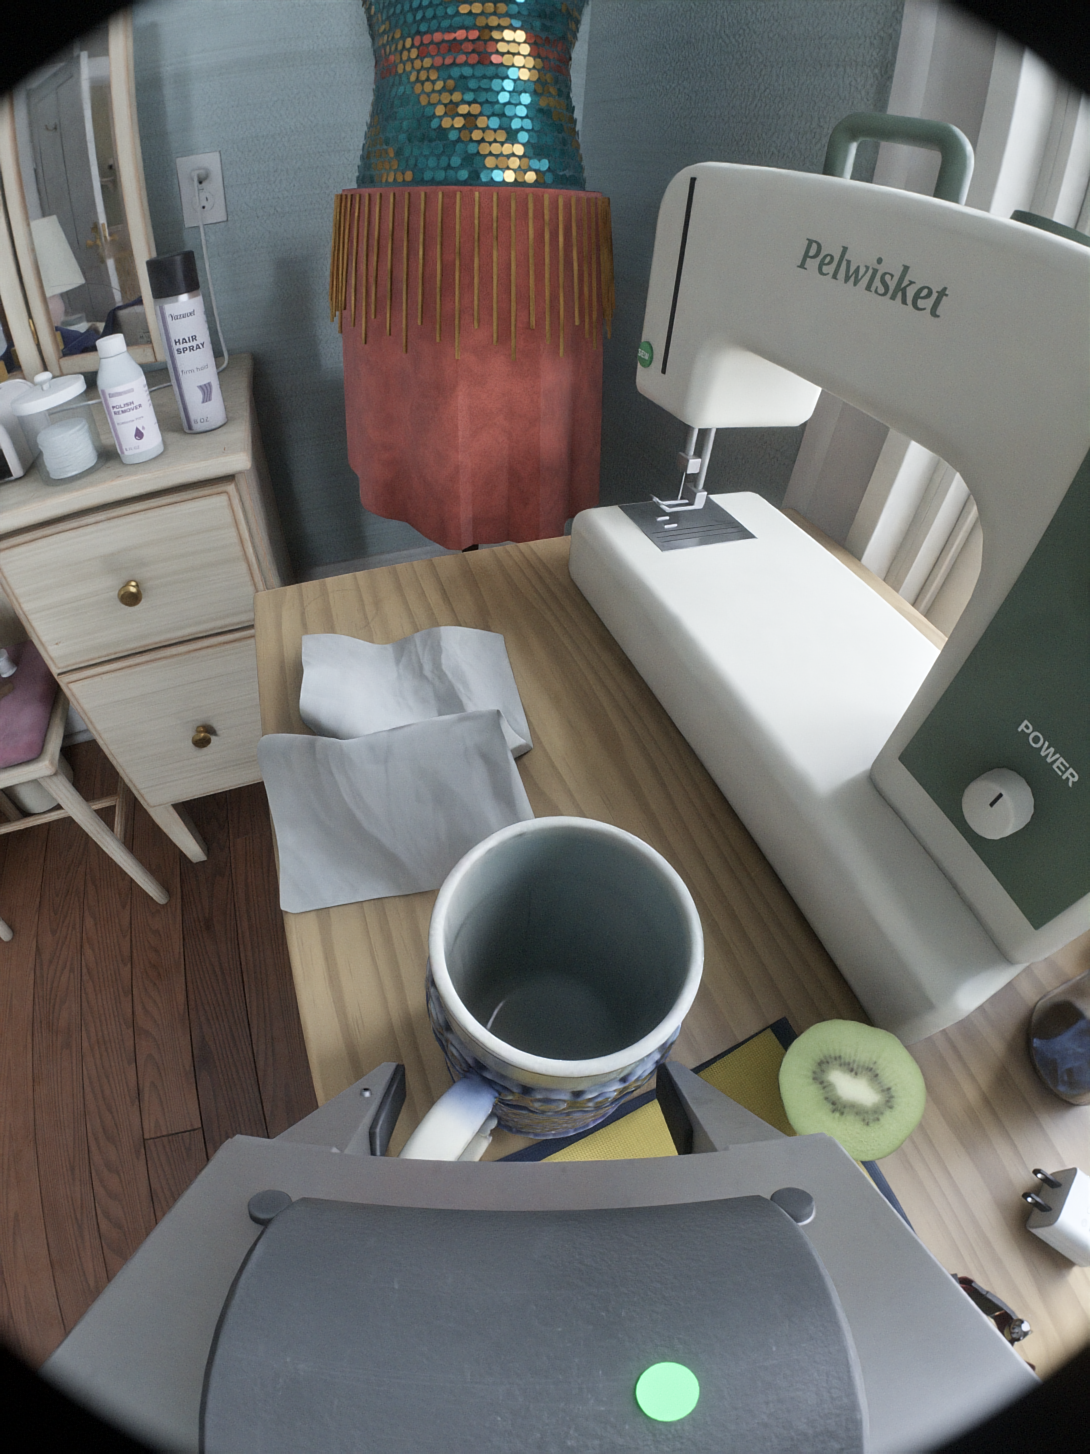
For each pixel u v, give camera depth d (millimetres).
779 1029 244
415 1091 222
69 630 627
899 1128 182
